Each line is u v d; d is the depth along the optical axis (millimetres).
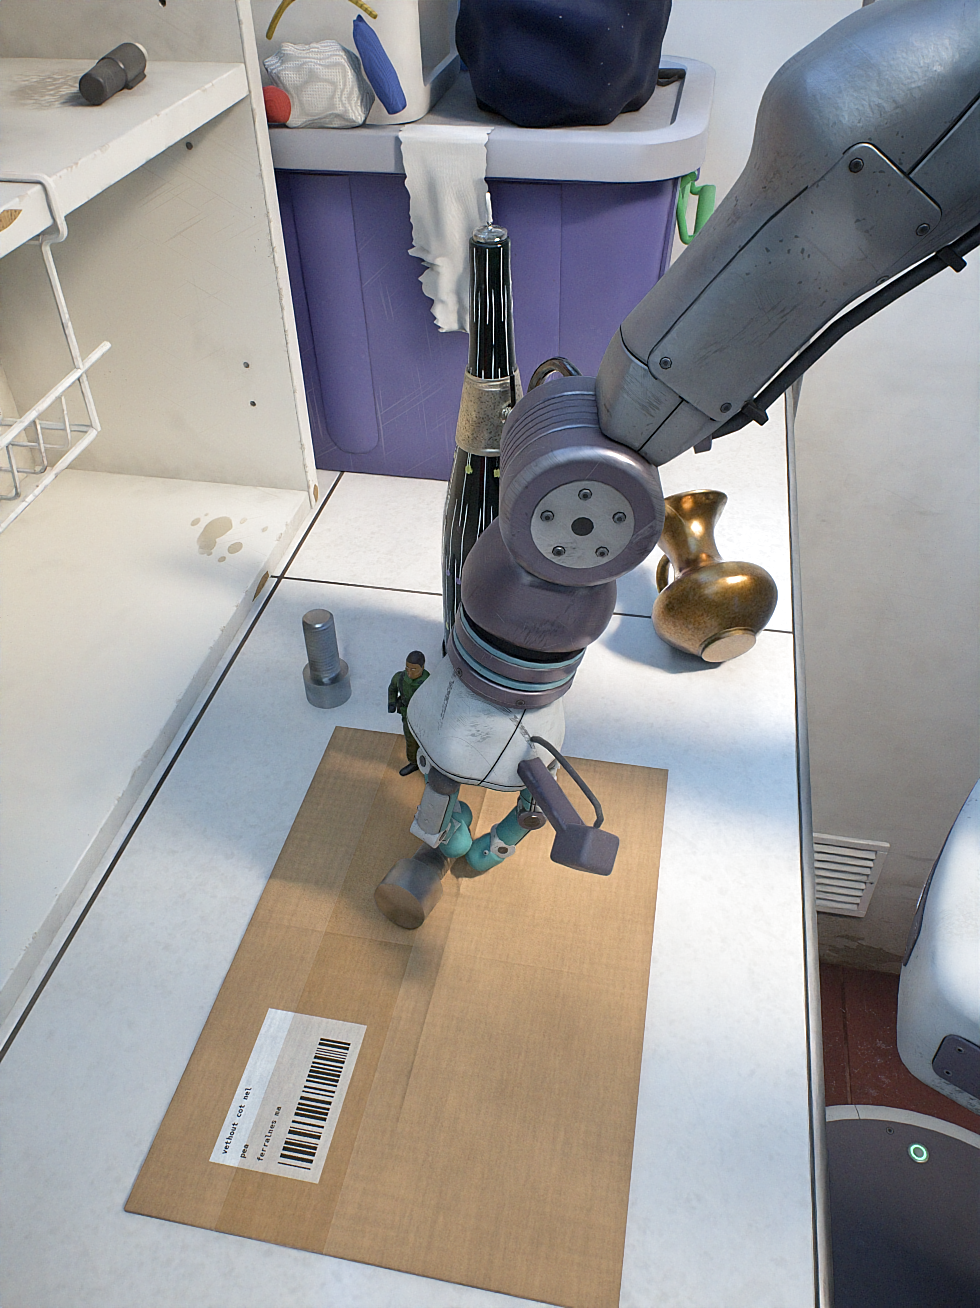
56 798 605
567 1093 481
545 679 450
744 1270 426
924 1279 1045
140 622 728
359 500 877
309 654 665
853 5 821
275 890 570
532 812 536
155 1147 465
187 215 726
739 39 851
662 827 599
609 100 697
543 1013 511
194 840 602
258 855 593
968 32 294
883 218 320
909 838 1392
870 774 1333
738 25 845
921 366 990
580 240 731
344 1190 450
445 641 671
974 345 968
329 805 616
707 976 529
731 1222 440
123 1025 514
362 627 748
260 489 859
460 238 733
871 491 1083
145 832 608
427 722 482
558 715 487
